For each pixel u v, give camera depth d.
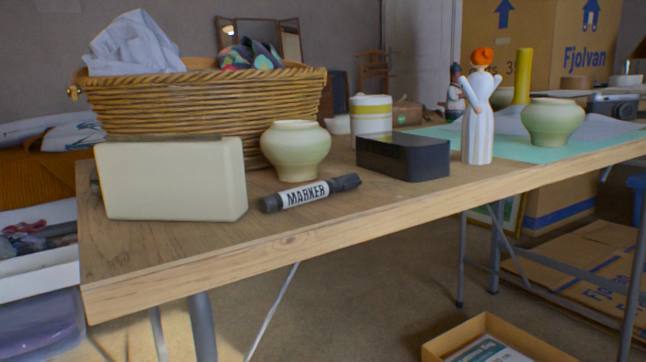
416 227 2.268
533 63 1.900
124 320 1.510
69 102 2.988
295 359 1.260
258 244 0.368
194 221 0.419
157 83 0.533
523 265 1.618
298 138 0.517
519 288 1.573
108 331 1.447
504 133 0.855
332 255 1.968
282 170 0.547
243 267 0.364
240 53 0.793
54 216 2.241
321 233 0.403
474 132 0.592
